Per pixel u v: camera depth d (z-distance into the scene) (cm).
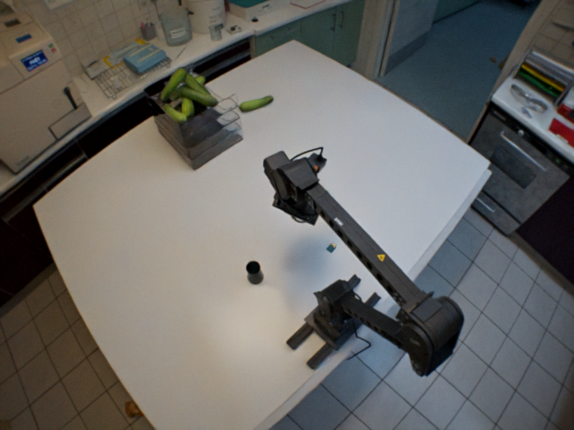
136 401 84.8
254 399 87.2
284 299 103.3
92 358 163.8
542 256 183.6
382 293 104.0
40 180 141.3
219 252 111.6
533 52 153.0
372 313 68.7
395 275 51.4
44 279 186.4
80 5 139.9
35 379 153.7
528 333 169.5
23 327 169.7
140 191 124.7
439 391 156.4
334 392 159.4
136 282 105.3
